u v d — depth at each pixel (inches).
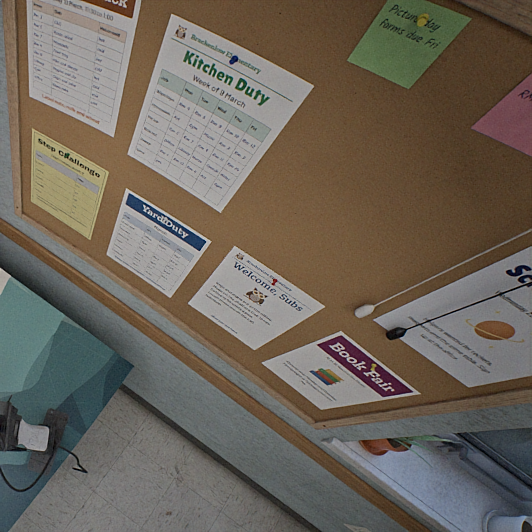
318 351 28.48
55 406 44.76
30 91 28.52
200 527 64.94
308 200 20.02
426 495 33.68
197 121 21.23
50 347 47.67
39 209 42.59
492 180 12.92
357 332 24.23
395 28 11.79
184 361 46.82
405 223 16.84
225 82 18.18
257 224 24.03
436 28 10.98
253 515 65.63
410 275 18.54
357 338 24.61
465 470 34.65
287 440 43.27
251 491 67.48
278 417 41.71
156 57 19.70
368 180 16.74
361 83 13.97
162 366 54.09
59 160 33.29
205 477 68.71
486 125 11.87
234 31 15.92
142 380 63.99
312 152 17.81
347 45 13.31
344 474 39.54
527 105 10.63
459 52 11.02
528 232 13.15
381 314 21.74
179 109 21.41
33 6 21.84
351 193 17.86
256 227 24.28
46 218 43.14
